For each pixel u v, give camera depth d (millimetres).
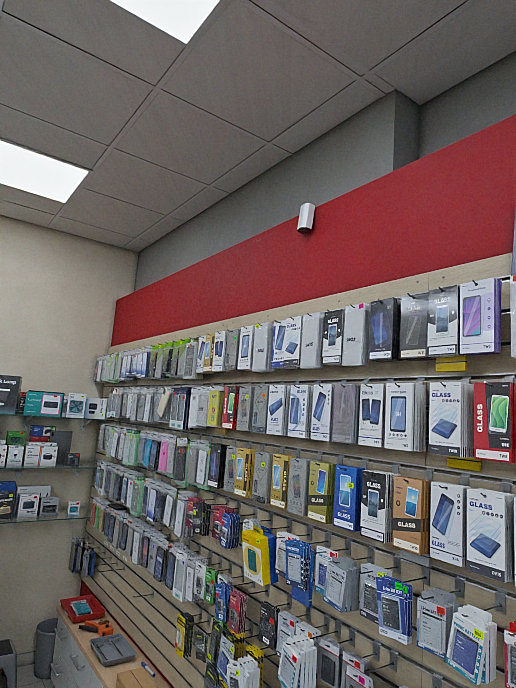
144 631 2591
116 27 1686
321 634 1560
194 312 2732
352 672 1261
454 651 1044
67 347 3694
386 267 1599
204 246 3074
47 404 3302
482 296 1176
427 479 1327
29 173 2798
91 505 3623
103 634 2735
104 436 3392
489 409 1132
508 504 1068
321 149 2219
